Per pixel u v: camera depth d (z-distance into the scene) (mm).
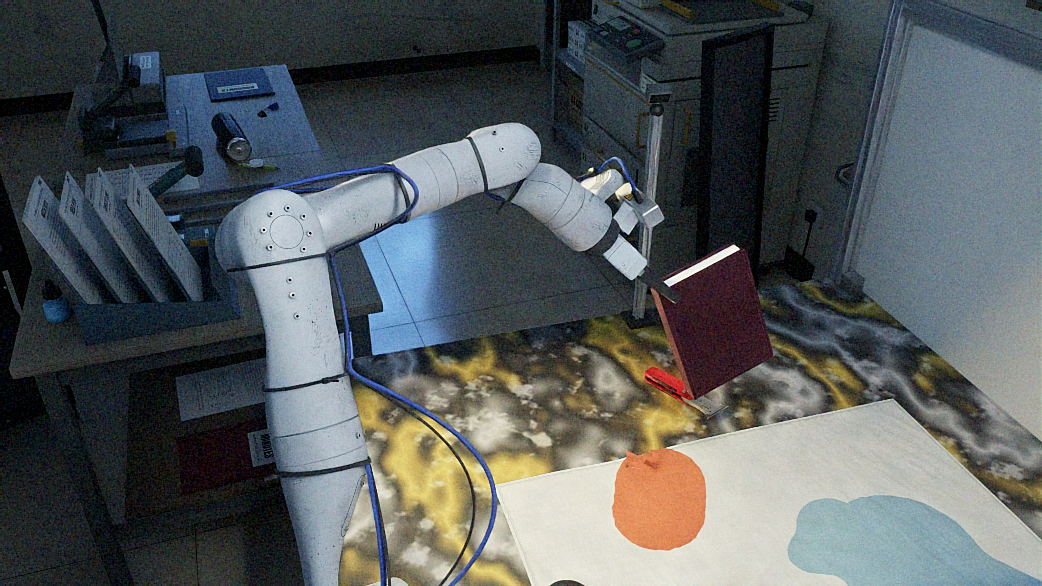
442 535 1389
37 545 2299
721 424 1623
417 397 1684
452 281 3458
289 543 2316
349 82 5494
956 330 1752
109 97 2588
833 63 3072
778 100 3060
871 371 1764
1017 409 1629
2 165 4384
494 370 1759
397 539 1382
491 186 1026
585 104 3455
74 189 1803
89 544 2305
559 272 3524
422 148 4598
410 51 5597
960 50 1630
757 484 1490
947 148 1700
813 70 3047
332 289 1967
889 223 1898
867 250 1985
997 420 1637
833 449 1565
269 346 849
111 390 2858
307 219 865
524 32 5796
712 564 1342
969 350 1726
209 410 2382
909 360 1797
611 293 3391
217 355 1895
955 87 1656
